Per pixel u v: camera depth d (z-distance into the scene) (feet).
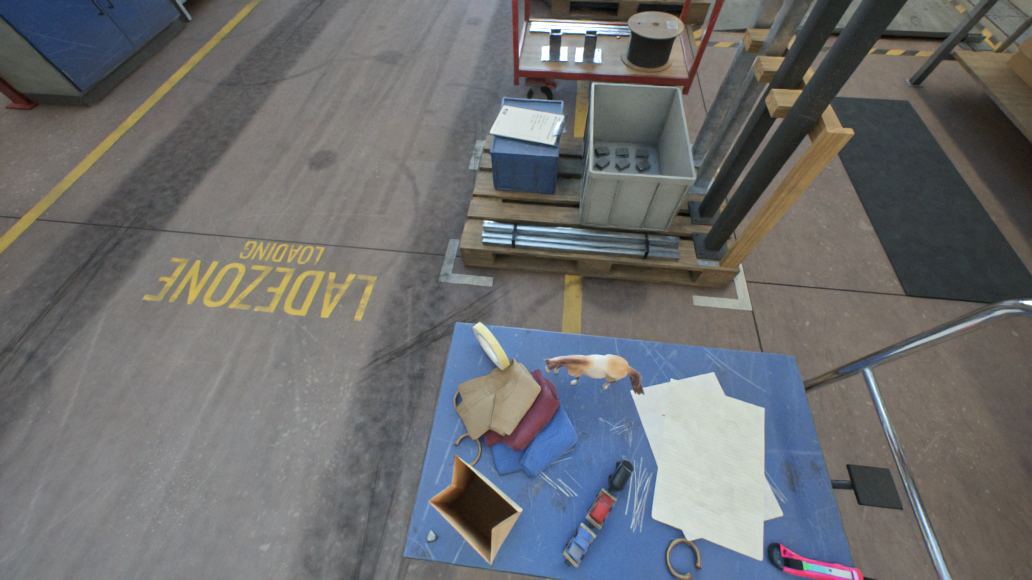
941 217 6.124
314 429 4.525
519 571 2.277
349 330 5.203
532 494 2.489
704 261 5.159
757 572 2.263
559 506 2.452
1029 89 6.742
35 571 3.833
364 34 9.469
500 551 2.330
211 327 5.249
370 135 7.396
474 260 5.591
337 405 4.671
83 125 7.658
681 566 2.282
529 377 2.754
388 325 5.237
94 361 5.006
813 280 5.546
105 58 8.025
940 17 9.214
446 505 2.185
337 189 6.630
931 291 5.410
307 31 9.579
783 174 6.708
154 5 8.873
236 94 8.169
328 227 6.176
